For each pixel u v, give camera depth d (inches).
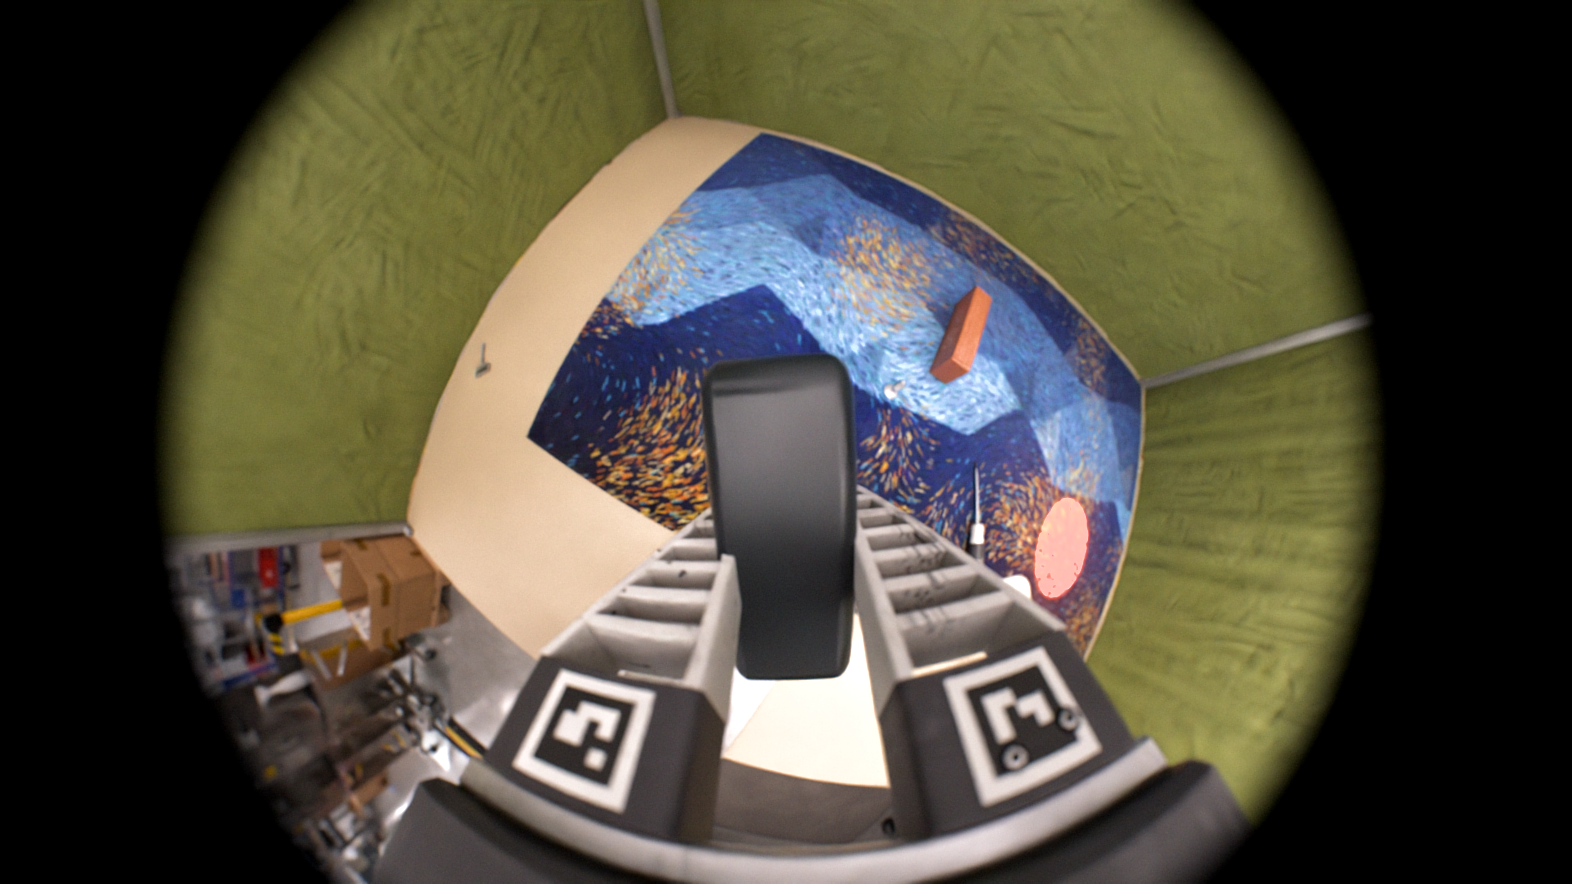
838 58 11.47
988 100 9.79
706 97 17.99
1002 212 18.19
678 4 8.23
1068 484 18.22
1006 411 18.43
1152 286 12.29
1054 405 18.84
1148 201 7.69
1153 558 14.57
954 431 18.02
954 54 7.83
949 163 16.78
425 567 36.07
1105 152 7.48
